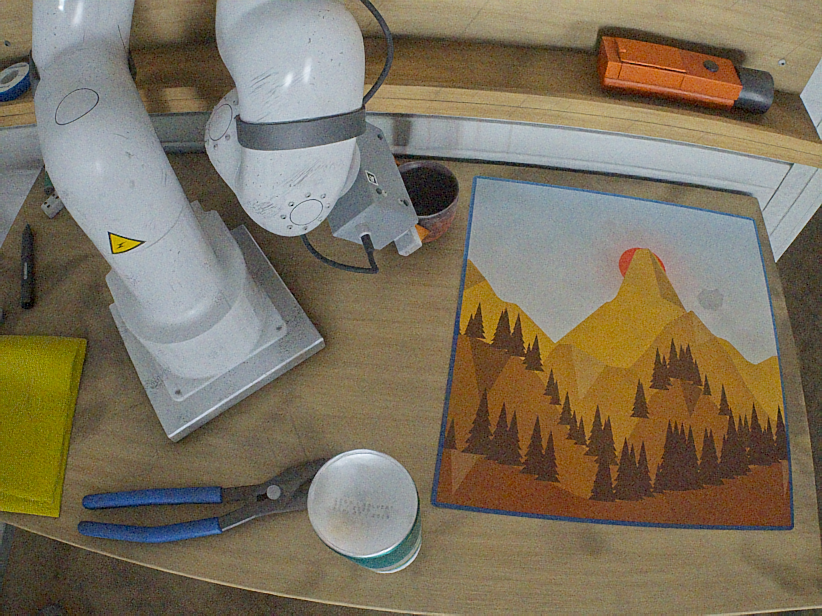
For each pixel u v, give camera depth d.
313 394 0.528
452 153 0.665
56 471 0.482
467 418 0.514
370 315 0.567
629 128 0.448
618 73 0.432
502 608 0.433
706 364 0.533
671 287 0.577
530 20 0.462
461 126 0.626
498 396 0.523
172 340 0.452
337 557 0.456
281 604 1.190
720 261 0.593
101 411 0.519
